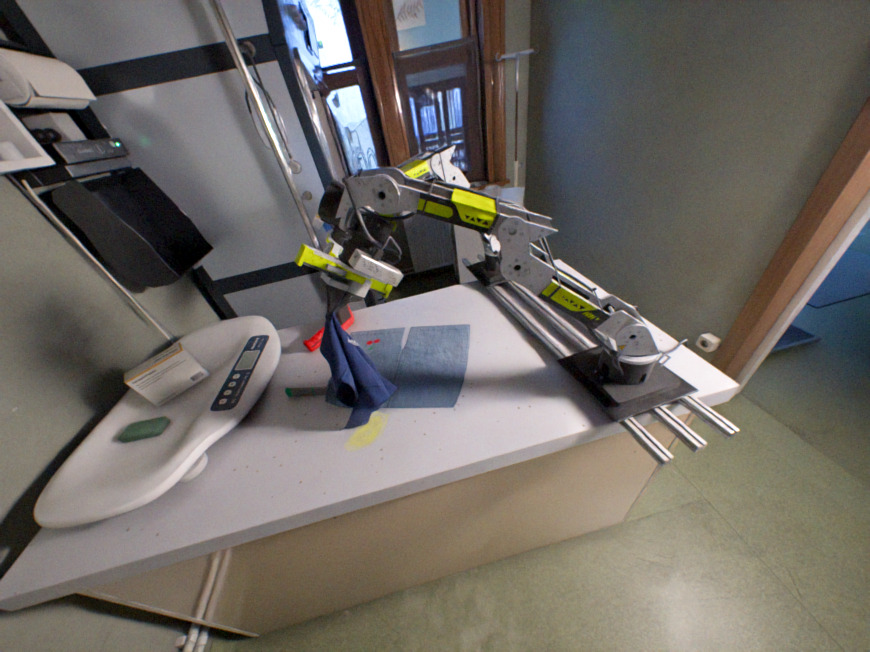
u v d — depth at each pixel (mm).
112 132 979
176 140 1022
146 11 848
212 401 740
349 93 2156
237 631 965
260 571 733
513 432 600
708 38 1097
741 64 1025
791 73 916
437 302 1039
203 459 648
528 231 449
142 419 755
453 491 688
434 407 682
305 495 570
